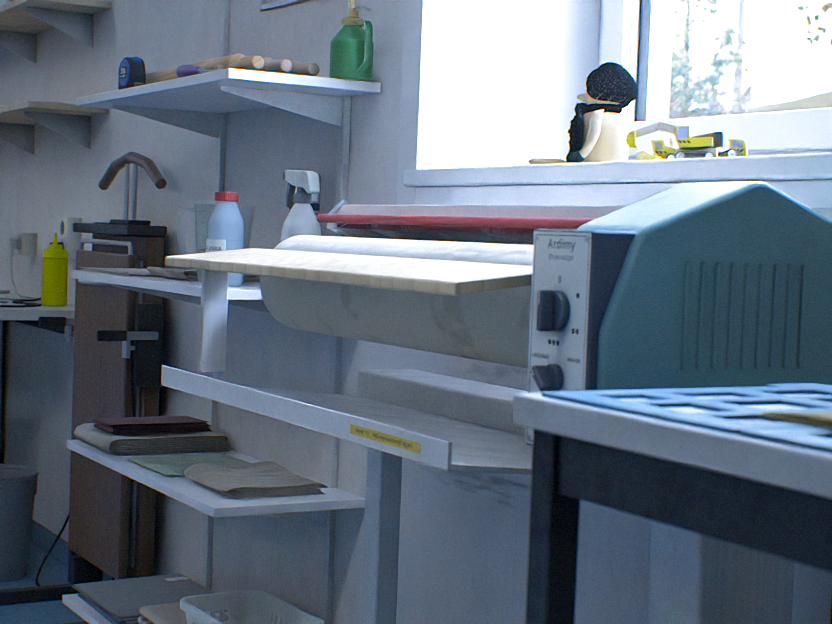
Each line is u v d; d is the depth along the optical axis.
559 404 1.149
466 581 2.446
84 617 3.220
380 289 1.991
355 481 2.786
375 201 2.727
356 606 2.778
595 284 1.478
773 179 1.811
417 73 2.571
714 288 1.544
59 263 4.157
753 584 1.644
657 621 1.666
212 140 3.404
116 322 3.611
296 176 2.715
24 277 4.745
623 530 2.090
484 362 2.404
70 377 4.317
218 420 3.360
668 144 2.535
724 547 1.620
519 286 1.571
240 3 3.271
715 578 1.616
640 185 2.041
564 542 1.187
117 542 3.590
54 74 4.479
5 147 4.956
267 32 3.147
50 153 4.509
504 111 2.654
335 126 2.870
